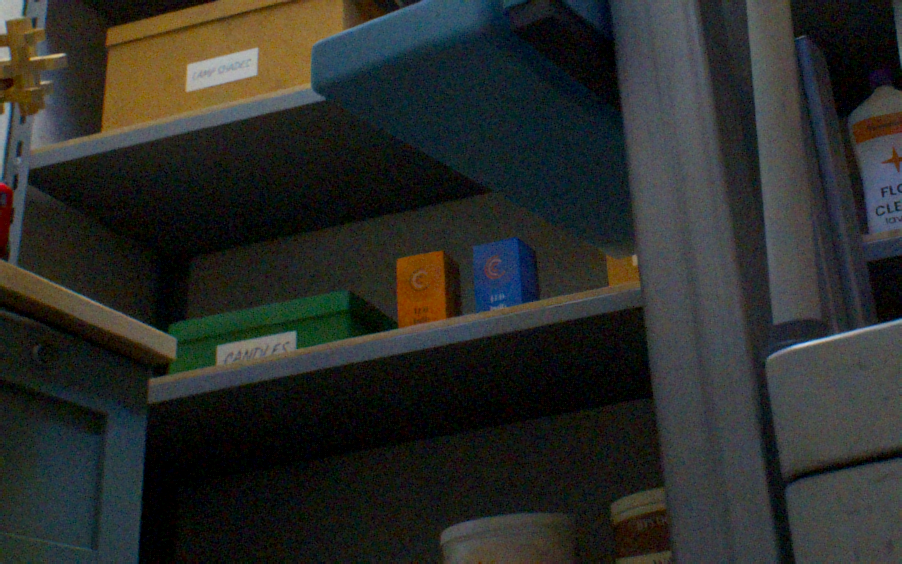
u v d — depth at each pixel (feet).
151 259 7.087
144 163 6.141
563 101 3.850
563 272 6.606
